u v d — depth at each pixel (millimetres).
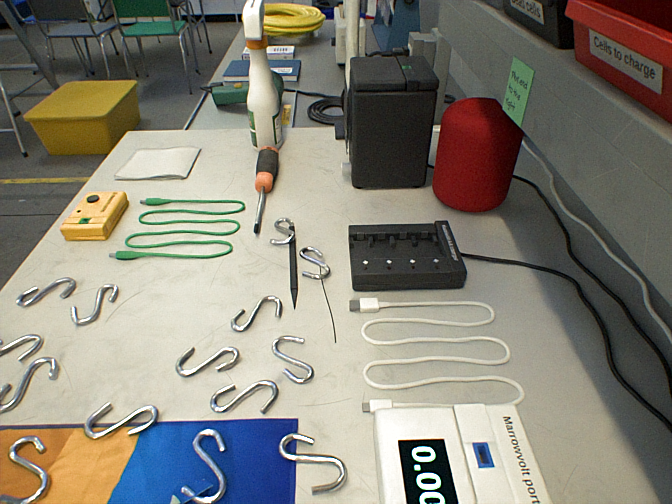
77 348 439
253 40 669
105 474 341
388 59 635
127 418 372
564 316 467
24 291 503
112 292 492
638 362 420
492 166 557
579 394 394
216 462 349
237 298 492
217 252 554
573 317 466
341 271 525
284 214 618
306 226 596
